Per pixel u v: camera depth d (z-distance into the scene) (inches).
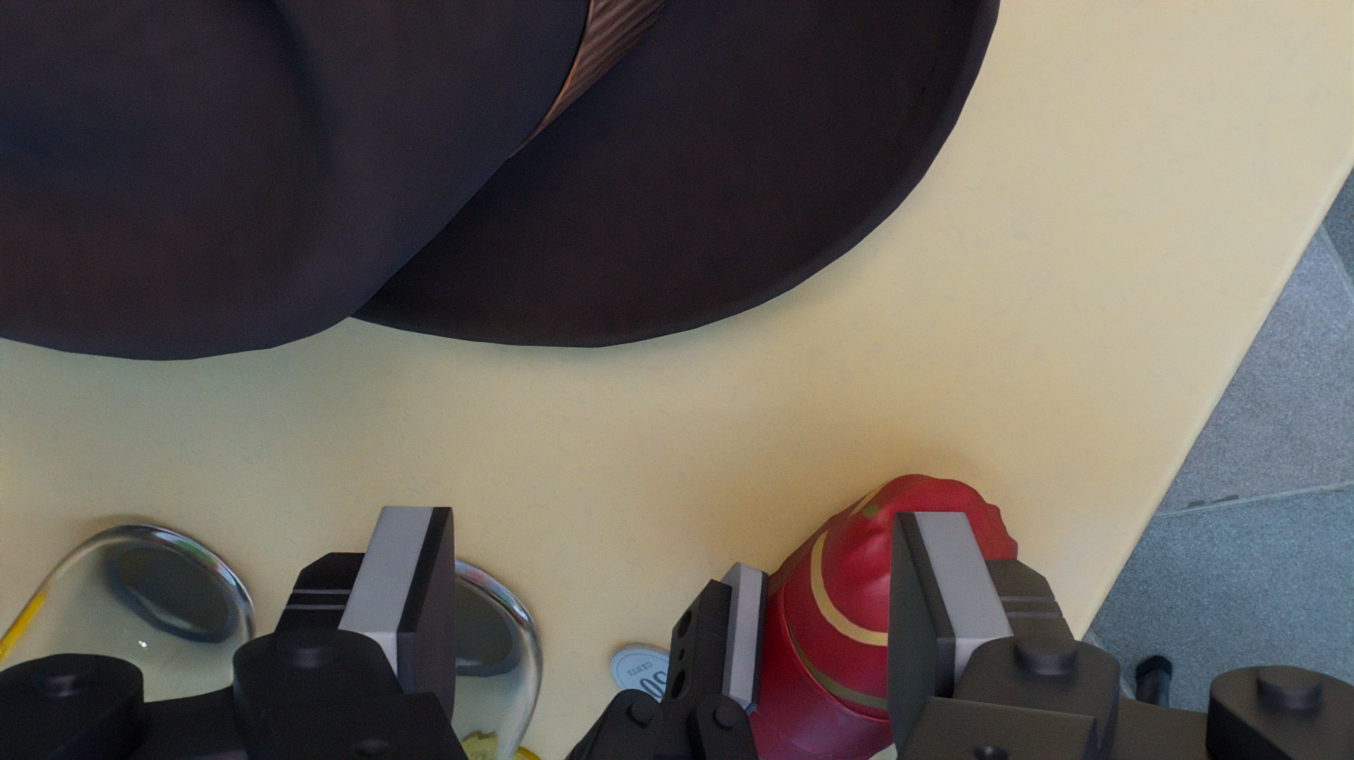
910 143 16.12
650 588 22.24
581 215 18.81
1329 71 15.64
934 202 17.67
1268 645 71.11
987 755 6.19
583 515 21.84
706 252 18.10
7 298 15.42
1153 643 72.93
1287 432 64.91
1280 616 70.05
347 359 21.50
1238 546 68.66
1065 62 16.36
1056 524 19.62
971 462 19.47
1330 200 16.40
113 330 15.22
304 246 14.09
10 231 15.46
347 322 21.14
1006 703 6.96
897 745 8.74
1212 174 16.57
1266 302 17.20
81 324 15.30
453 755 6.09
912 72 16.01
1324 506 66.33
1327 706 6.97
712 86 17.55
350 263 14.05
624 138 18.22
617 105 17.81
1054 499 19.42
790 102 17.18
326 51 12.67
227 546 24.35
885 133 16.40
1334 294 61.03
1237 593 70.04
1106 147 16.74
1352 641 69.68
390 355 21.24
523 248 19.15
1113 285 17.60
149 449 23.64
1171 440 18.48
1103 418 18.58
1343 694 7.06
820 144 17.02
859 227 16.76
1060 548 19.81
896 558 8.85
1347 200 58.84
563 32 14.78
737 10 16.85
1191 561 69.80
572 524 21.99
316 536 23.64
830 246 17.02
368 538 23.34
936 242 17.94
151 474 23.94
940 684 7.61
